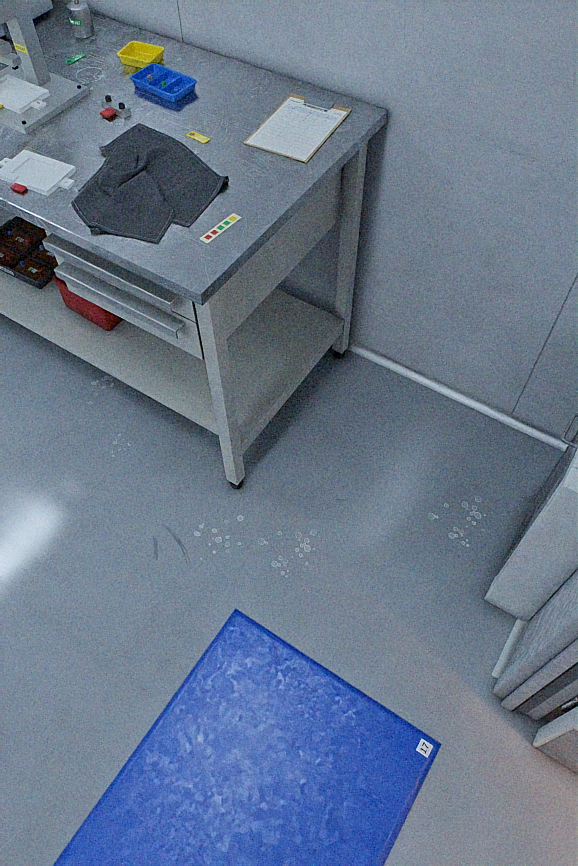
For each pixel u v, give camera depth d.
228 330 1.496
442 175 1.566
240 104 1.534
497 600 1.683
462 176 1.538
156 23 1.722
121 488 1.929
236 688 1.604
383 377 2.150
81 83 1.598
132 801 1.471
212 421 1.816
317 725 1.554
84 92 1.559
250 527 1.852
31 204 1.334
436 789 1.478
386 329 2.075
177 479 1.944
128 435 2.036
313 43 1.509
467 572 1.767
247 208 1.317
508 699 1.517
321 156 1.413
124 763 1.517
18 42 1.488
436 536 1.828
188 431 2.041
